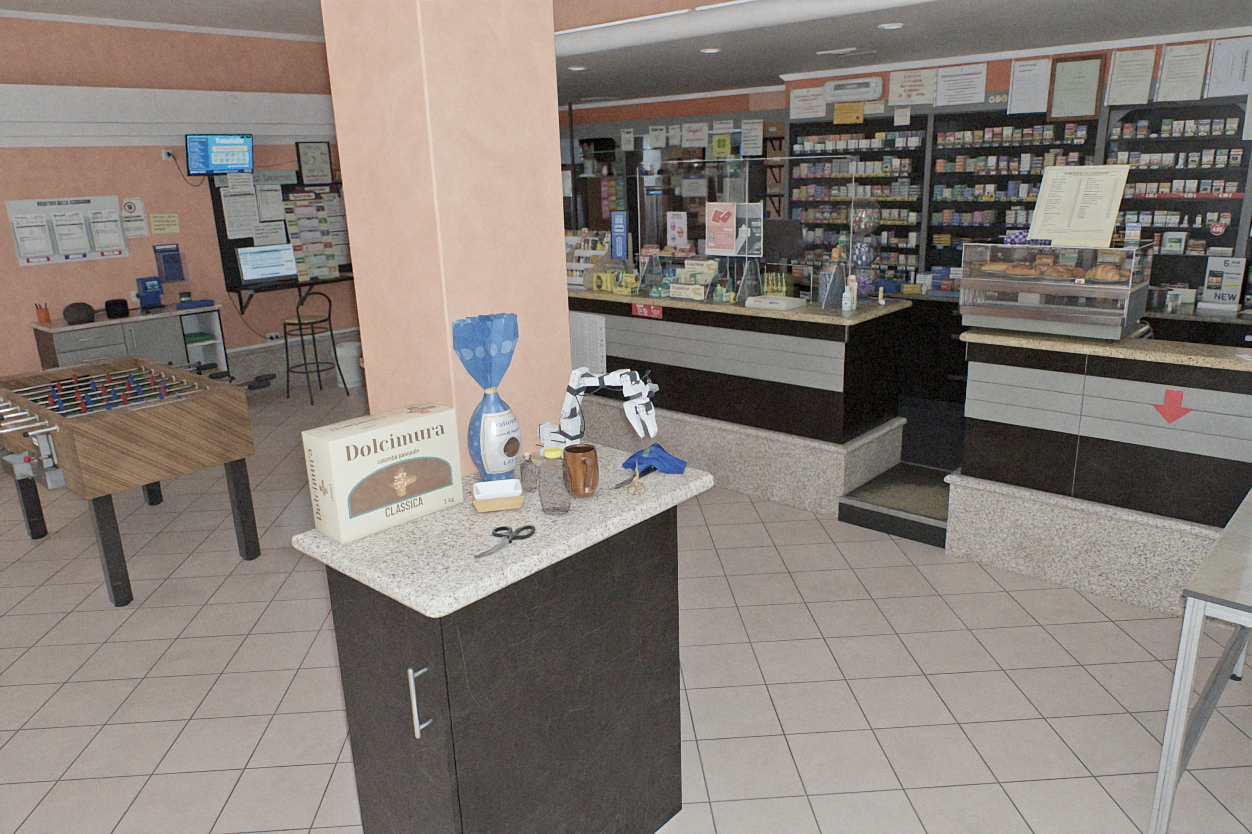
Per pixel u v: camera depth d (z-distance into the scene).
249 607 4.025
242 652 3.648
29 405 4.117
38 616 4.010
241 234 7.569
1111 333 3.653
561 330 2.558
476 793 2.003
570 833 2.287
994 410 3.996
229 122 7.123
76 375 4.869
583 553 2.140
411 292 2.322
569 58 5.130
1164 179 5.454
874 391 4.860
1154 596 3.709
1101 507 3.756
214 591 4.192
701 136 8.309
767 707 3.162
